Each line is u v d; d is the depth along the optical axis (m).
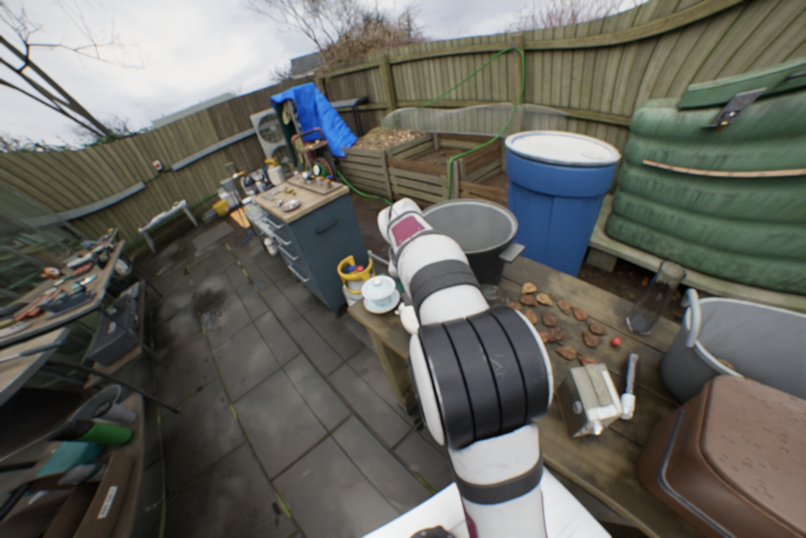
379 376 1.509
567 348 0.601
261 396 1.493
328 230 1.540
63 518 0.771
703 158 1.030
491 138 2.801
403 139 3.168
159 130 3.190
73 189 2.759
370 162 3.154
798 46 1.218
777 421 0.254
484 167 2.639
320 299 1.932
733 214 1.052
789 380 0.389
